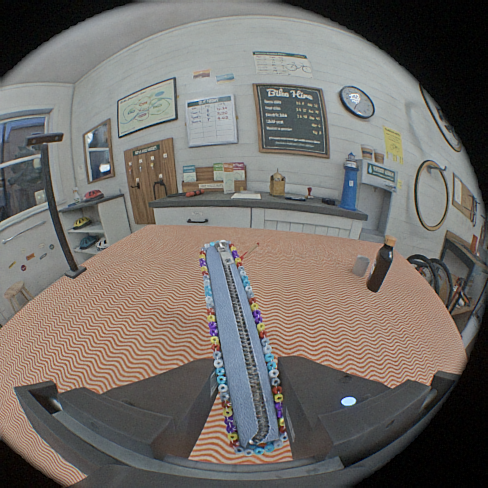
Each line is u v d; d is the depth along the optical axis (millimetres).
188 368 79
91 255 2090
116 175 1443
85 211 1813
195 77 763
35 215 1232
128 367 193
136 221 1623
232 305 105
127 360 204
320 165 898
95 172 1484
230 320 98
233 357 81
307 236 590
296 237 584
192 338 245
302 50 340
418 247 755
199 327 265
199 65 682
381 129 508
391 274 315
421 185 517
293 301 299
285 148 918
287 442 86
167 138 1110
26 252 1182
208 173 1173
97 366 186
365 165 590
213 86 793
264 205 750
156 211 966
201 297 333
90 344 222
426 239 671
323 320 244
